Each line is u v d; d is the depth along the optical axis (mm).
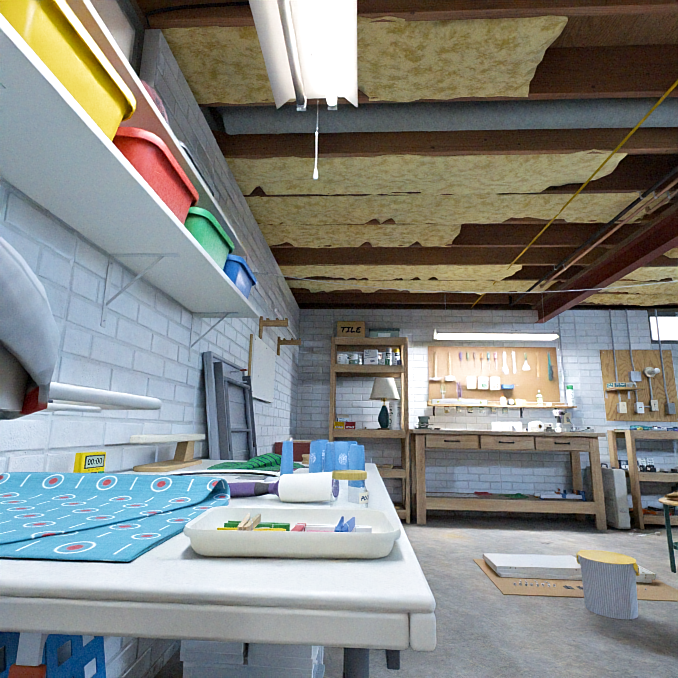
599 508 4252
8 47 584
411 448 4847
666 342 5082
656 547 3595
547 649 1864
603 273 3774
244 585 393
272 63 1205
